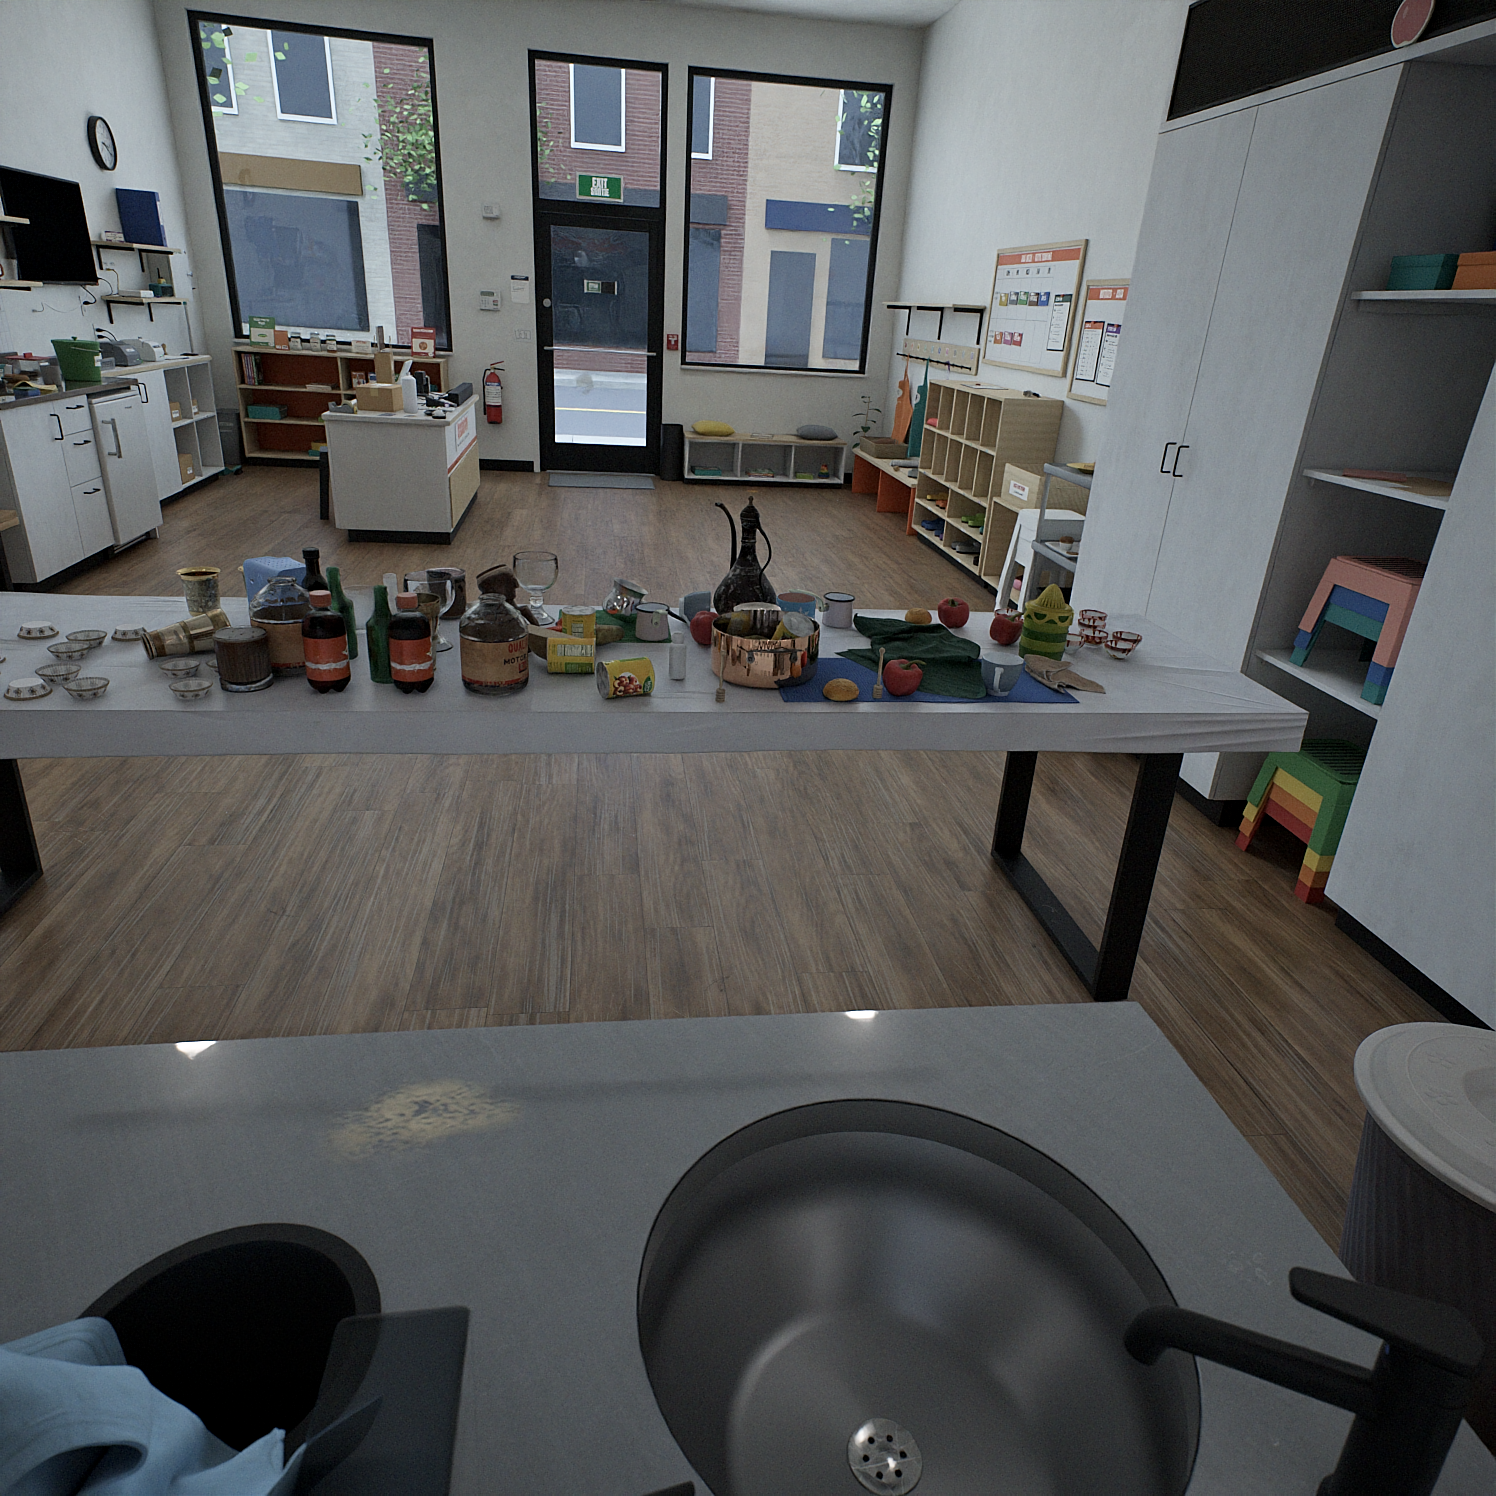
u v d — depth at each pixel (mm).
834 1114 946
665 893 2893
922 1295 943
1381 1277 1620
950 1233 956
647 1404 678
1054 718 2210
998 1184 938
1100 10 5618
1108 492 4087
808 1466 822
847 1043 1014
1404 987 2686
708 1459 798
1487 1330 1505
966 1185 954
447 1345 708
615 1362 703
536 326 9056
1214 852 3309
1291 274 3044
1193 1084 990
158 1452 606
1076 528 5153
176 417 7403
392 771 3520
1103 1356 850
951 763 3845
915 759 3861
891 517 8387
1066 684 2349
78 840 2995
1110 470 4072
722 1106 925
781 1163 949
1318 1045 2446
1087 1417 829
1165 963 2717
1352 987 2671
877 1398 875
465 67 8235
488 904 2793
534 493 8478
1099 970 2512
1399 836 2633
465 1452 646
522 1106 913
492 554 6461
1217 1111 959
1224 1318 762
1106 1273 863
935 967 2638
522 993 2449
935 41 8282
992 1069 992
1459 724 2456
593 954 2608
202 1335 785
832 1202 970
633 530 7368
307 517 7120
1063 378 5994
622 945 2650
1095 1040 1041
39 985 2396
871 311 9368
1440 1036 1691
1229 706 2299
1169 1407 771
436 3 8061
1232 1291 784
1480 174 2780
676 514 8005
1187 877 3148
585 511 7907
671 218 8822
